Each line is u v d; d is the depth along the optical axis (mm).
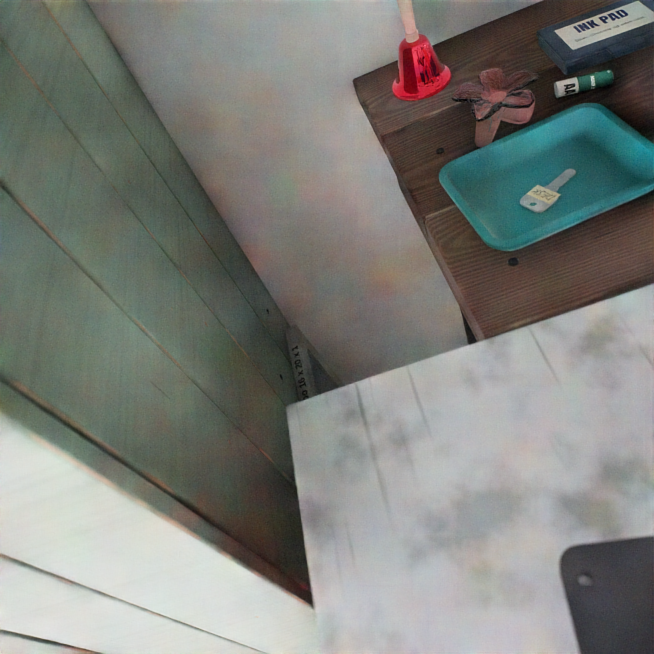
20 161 328
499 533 285
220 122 680
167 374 415
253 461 527
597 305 346
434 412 337
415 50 574
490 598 269
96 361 328
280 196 774
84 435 295
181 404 419
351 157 751
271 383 699
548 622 255
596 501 280
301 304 941
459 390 341
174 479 366
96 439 301
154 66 618
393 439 335
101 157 449
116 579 394
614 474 285
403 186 547
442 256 458
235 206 771
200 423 440
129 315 393
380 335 1045
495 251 440
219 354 546
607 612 242
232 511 437
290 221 808
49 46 428
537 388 326
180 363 445
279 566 495
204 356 503
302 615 549
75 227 364
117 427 323
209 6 585
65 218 356
